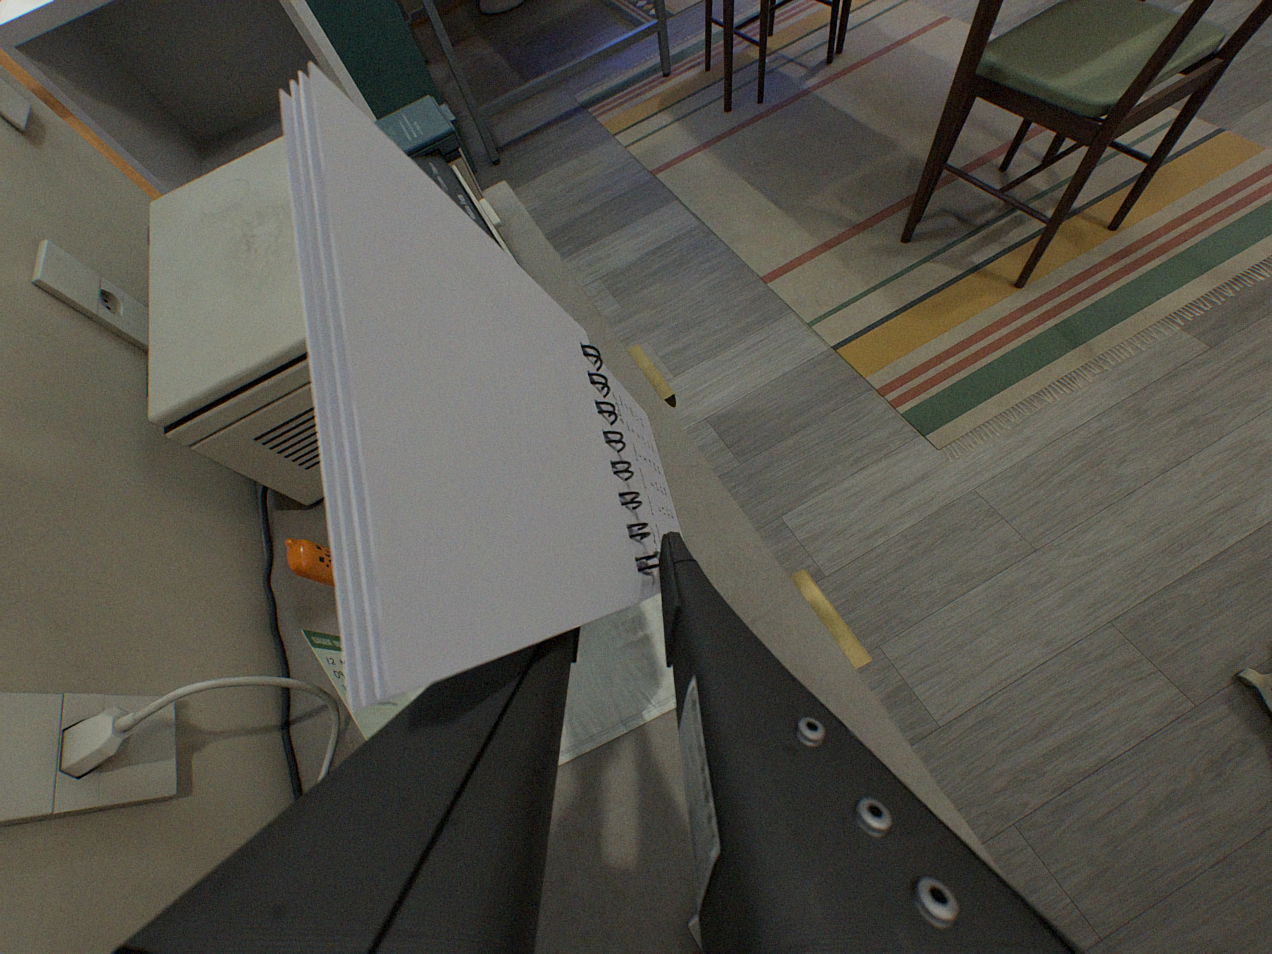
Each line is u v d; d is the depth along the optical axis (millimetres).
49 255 492
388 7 1701
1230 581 1026
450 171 574
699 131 2049
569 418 104
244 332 435
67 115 1200
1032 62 1149
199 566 474
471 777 55
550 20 2774
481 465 68
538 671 73
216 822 369
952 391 1326
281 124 1211
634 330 1642
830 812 55
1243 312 1272
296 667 492
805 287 1579
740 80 2154
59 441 411
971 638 1070
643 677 425
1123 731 953
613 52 2100
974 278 1471
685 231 1806
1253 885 833
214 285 477
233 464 477
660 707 412
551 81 2078
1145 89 991
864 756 63
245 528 558
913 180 1694
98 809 307
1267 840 853
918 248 1560
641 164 2032
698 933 337
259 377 425
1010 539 1141
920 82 1915
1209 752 917
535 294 107
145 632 394
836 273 1579
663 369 1548
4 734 282
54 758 296
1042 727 980
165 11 1066
